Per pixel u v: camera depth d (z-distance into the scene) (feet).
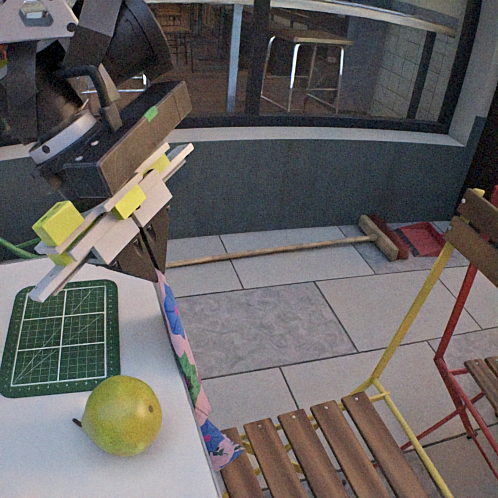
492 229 1.804
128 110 0.958
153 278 1.348
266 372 4.762
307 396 4.568
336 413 2.552
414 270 6.342
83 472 1.238
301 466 2.316
